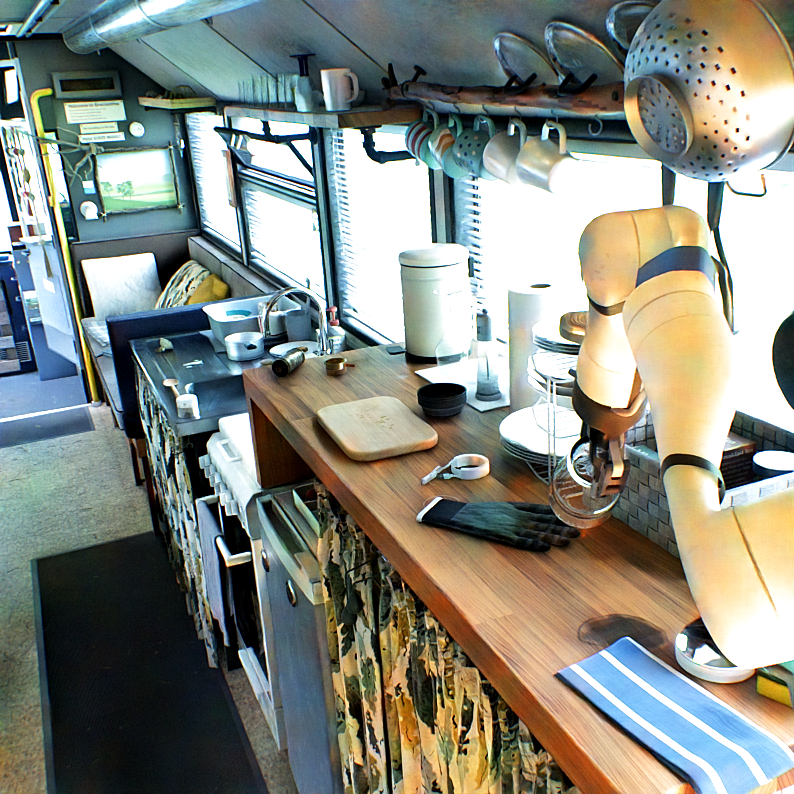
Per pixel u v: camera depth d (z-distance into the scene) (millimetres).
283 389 2136
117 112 5437
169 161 5612
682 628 1163
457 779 1359
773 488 1247
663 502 1318
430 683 1421
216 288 4679
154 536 4102
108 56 5341
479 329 1914
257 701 2991
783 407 1494
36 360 6342
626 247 742
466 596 1260
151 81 5461
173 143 5603
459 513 1461
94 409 5774
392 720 1602
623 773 942
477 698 1245
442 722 1395
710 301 688
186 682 3103
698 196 1570
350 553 1698
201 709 2968
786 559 521
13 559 4013
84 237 5567
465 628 1215
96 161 5422
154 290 5517
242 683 3084
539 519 1432
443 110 2296
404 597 1454
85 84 5305
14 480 4814
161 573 3792
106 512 4379
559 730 1013
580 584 1271
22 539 4183
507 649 1143
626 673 1083
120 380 3831
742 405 1567
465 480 1607
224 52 3338
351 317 3375
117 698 3055
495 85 1896
